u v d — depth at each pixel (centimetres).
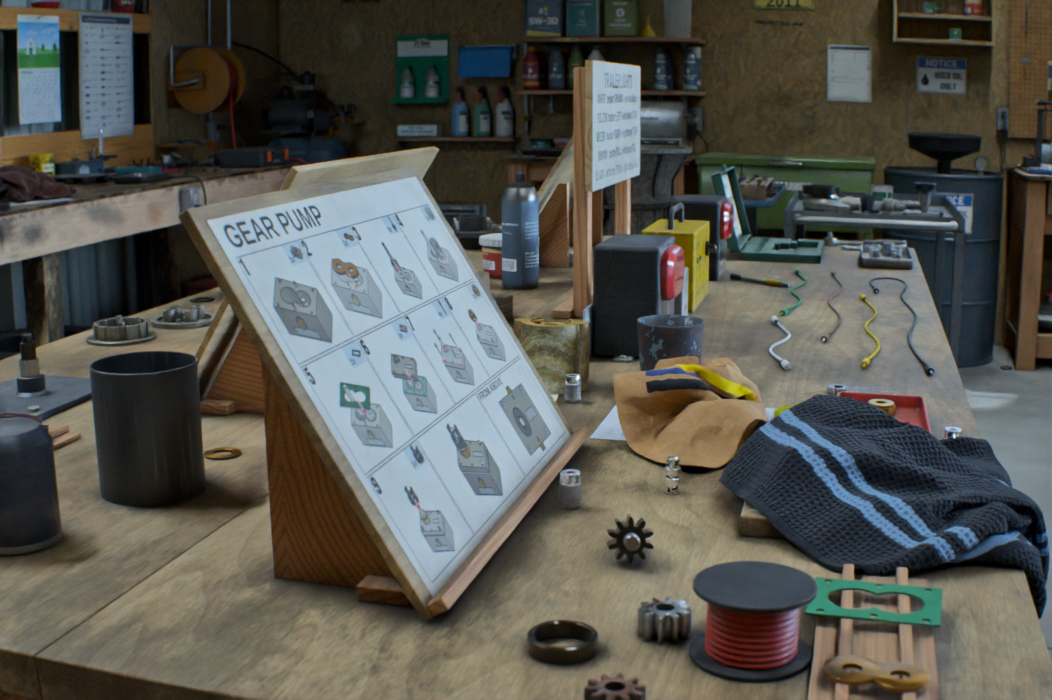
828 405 110.4
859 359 165.1
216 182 457.3
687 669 76.2
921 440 106.2
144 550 95.8
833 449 101.7
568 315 194.1
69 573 90.4
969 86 576.3
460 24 636.0
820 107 598.0
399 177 118.5
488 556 91.5
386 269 104.9
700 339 144.7
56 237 360.8
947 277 541.9
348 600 87.0
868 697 70.4
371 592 86.5
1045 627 275.5
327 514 88.5
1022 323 539.7
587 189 188.1
